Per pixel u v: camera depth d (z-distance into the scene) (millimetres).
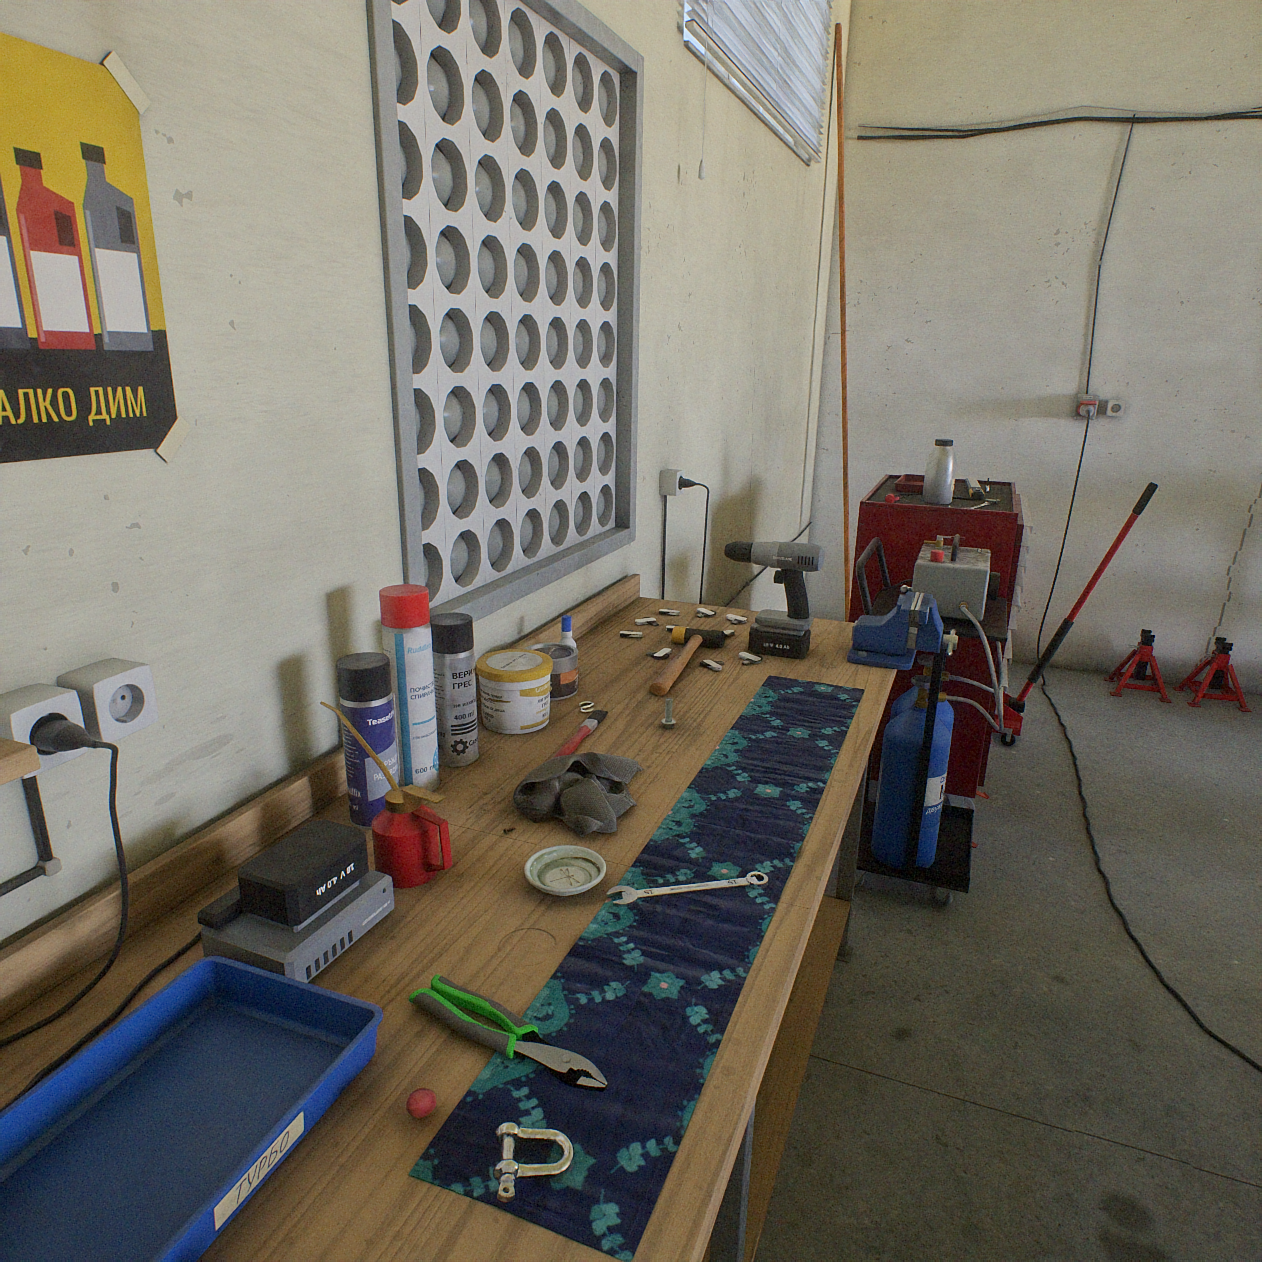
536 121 1624
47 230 796
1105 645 4261
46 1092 700
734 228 2734
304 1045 798
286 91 1034
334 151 1118
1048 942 2325
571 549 1960
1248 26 3444
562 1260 617
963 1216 1582
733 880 1050
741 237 2815
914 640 1813
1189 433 3892
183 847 1001
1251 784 3210
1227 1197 1627
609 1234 635
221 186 967
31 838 860
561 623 1713
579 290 1888
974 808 2885
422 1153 695
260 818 1100
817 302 4070
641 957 923
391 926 968
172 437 945
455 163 1434
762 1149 1509
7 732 781
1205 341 3777
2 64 744
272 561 1109
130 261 875
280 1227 637
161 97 887
